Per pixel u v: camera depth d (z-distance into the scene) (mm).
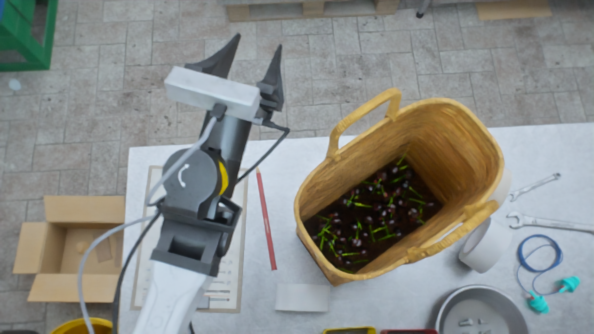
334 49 2076
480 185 773
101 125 1949
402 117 760
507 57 2073
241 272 933
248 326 904
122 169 1889
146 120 1958
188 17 2121
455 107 742
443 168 882
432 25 2122
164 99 1990
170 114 1968
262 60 2055
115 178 1876
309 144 1025
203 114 1969
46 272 1656
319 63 2053
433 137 850
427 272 941
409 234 933
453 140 801
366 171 926
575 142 1034
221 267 935
